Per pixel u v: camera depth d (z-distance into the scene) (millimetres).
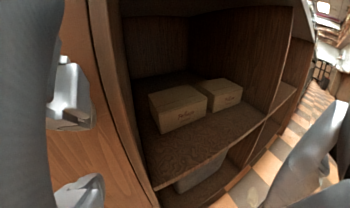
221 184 570
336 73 1813
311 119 1157
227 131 352
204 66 752
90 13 64
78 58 76
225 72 591
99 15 69
